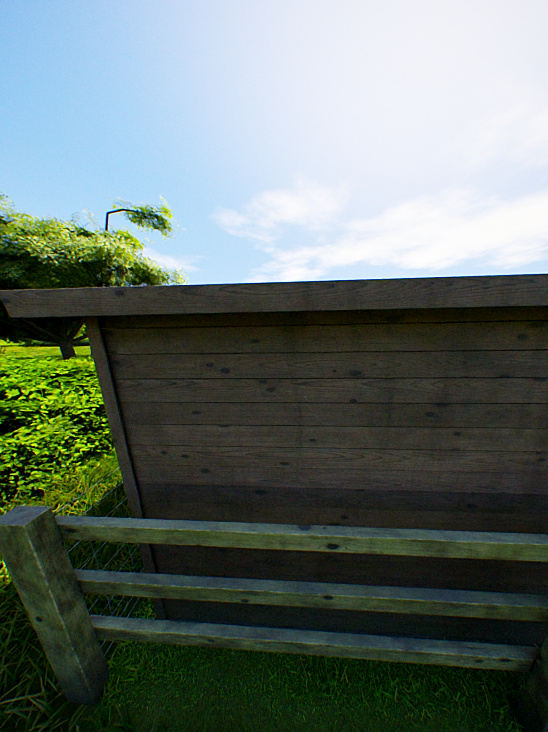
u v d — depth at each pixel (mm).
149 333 731
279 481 845
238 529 683
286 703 832
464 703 826
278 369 734
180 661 946
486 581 905
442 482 804
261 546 682
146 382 777
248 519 900
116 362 764
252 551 943
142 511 913
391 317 670
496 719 791
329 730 774
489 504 815
